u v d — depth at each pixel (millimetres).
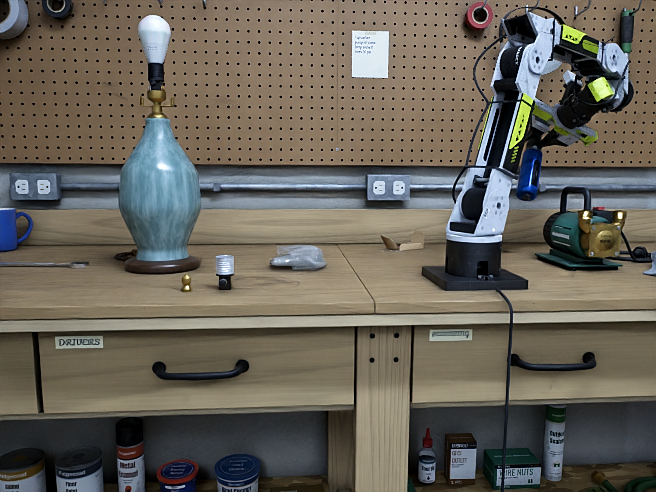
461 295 887
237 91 1378
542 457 1616
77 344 863
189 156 1391
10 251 1300
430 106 1421
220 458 1536
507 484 1491
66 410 876
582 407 1604
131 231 1058
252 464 1449
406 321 853
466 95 1425
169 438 1516
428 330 906
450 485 1508
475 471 1578
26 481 1360
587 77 1181
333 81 1393
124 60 1346
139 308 815
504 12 1403
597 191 1516
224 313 826
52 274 1035
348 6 1371
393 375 914
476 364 921
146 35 1021
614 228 1068
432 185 1455
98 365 870
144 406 886
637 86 1458
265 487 1493
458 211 997
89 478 1376
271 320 835
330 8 1368
